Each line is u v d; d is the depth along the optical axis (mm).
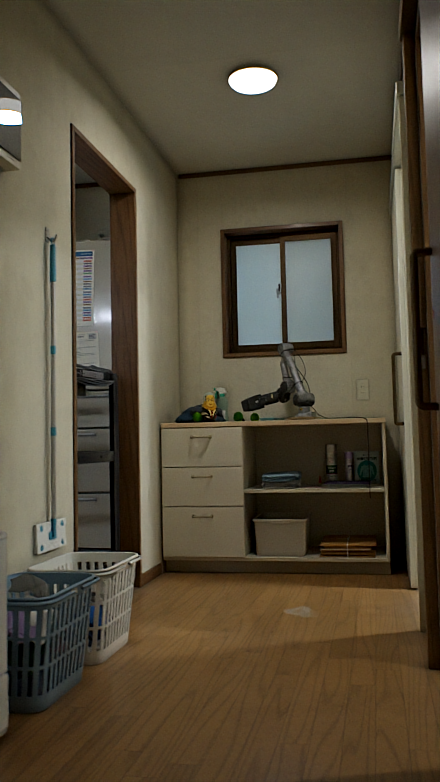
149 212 4208
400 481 4442
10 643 2121
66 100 3093
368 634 2788
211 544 4134
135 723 1955
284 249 4744
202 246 4774
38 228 2786
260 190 4724
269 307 4776
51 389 2803
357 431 4489
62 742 1841
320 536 4491
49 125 2917
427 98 1647
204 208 4788
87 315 4161
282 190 4697
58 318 2934
